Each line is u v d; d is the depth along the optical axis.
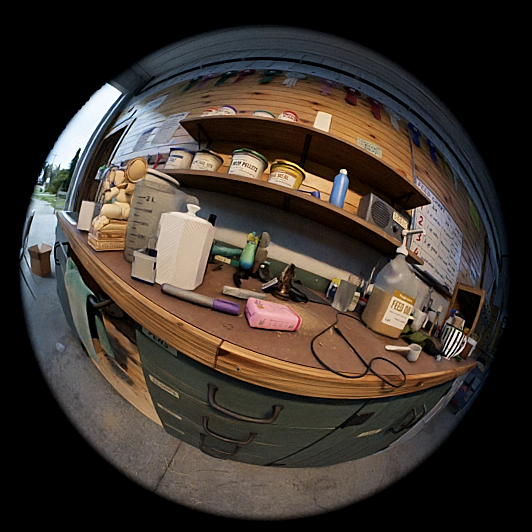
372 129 0.551
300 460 0.258
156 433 0.315
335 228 0.686
